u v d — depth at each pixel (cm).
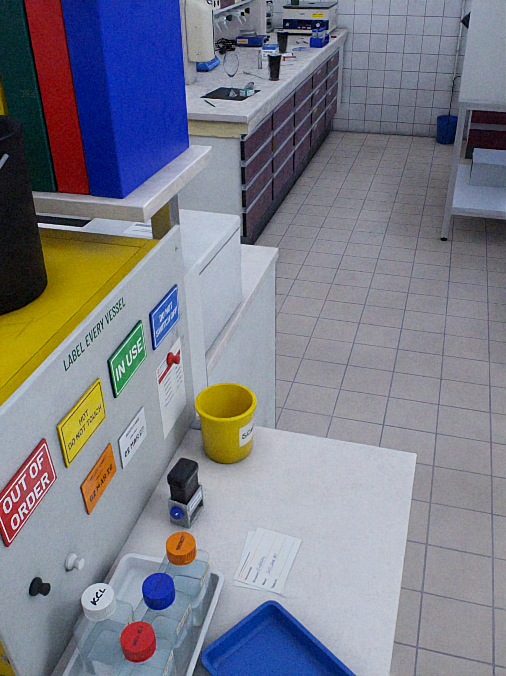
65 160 101.5
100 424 86.9
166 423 112.0
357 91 592.5
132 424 97.4
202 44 366.1
